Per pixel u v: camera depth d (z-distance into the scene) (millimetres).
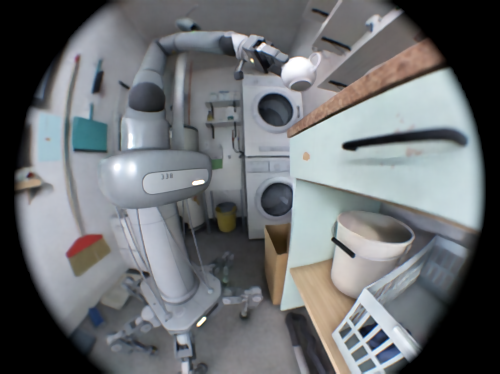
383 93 78
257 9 573
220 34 229
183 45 281
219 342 356
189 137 1223
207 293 407
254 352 315
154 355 231
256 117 987
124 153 186
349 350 112
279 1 474
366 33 255
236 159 1261
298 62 189
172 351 275
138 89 219
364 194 140
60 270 212
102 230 563
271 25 756
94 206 524
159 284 321
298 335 370
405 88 53
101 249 495
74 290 246
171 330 244
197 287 424
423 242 228
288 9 547
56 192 272
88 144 444
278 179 1103
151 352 227
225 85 1508
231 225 1456
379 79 74
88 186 485
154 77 270
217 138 1657
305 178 288
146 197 219
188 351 199
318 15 358
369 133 110
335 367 103
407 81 50
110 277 519
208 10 543
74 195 384
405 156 72
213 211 1715
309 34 651
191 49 294
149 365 181
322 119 198
